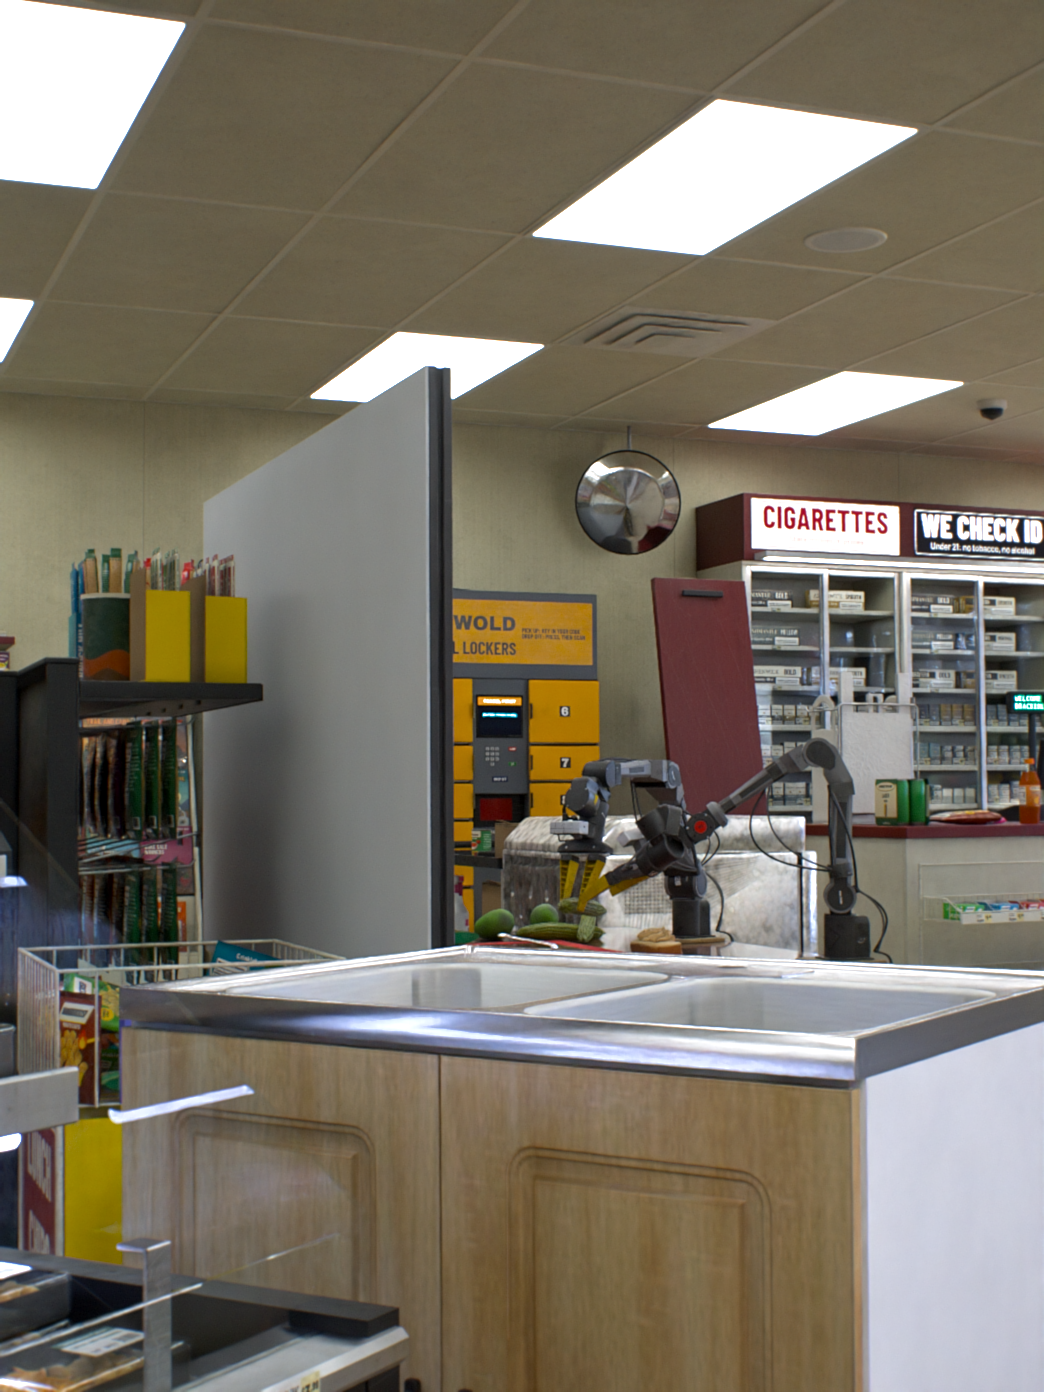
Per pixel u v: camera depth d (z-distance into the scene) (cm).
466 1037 167.0
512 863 547.1
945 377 756.9
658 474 836.3
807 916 500.7
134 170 498.6
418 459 304.5
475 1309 165.5
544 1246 161.8
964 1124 164.8
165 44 413.8
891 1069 152.1
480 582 842.6
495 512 846.8
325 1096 175.6
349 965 220.0
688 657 810.1
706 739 804.7
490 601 790.0
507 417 832.4
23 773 416.2
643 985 197.8
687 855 429.8
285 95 446.0
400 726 311.1
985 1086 169.3
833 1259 147.0
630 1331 156.8
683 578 817.8
